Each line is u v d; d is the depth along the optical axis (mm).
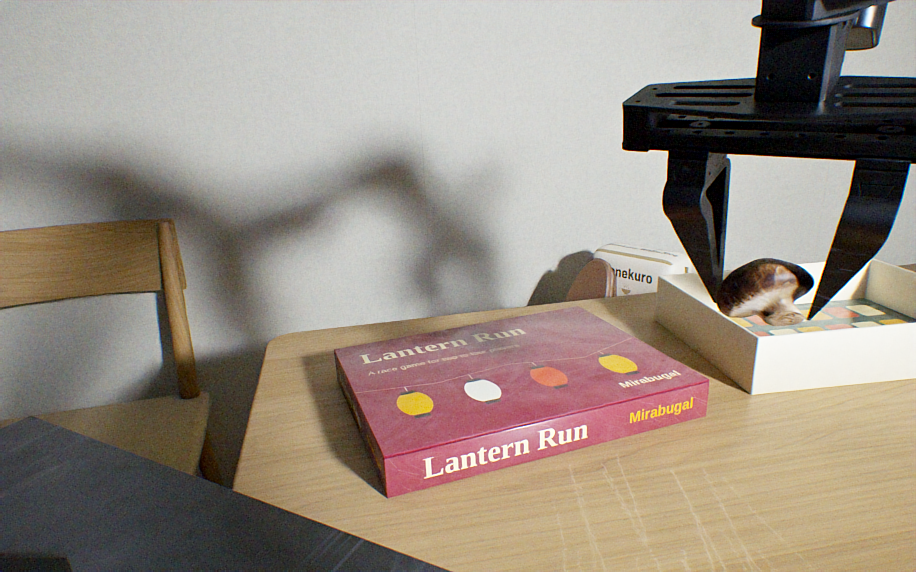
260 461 447
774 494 383
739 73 1248
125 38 1032
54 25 1007
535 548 348
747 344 503
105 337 1184
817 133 270
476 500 392
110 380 1213
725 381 529
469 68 1149
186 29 1044
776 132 279
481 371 497
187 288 1183
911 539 340
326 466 437
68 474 362
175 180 1117
